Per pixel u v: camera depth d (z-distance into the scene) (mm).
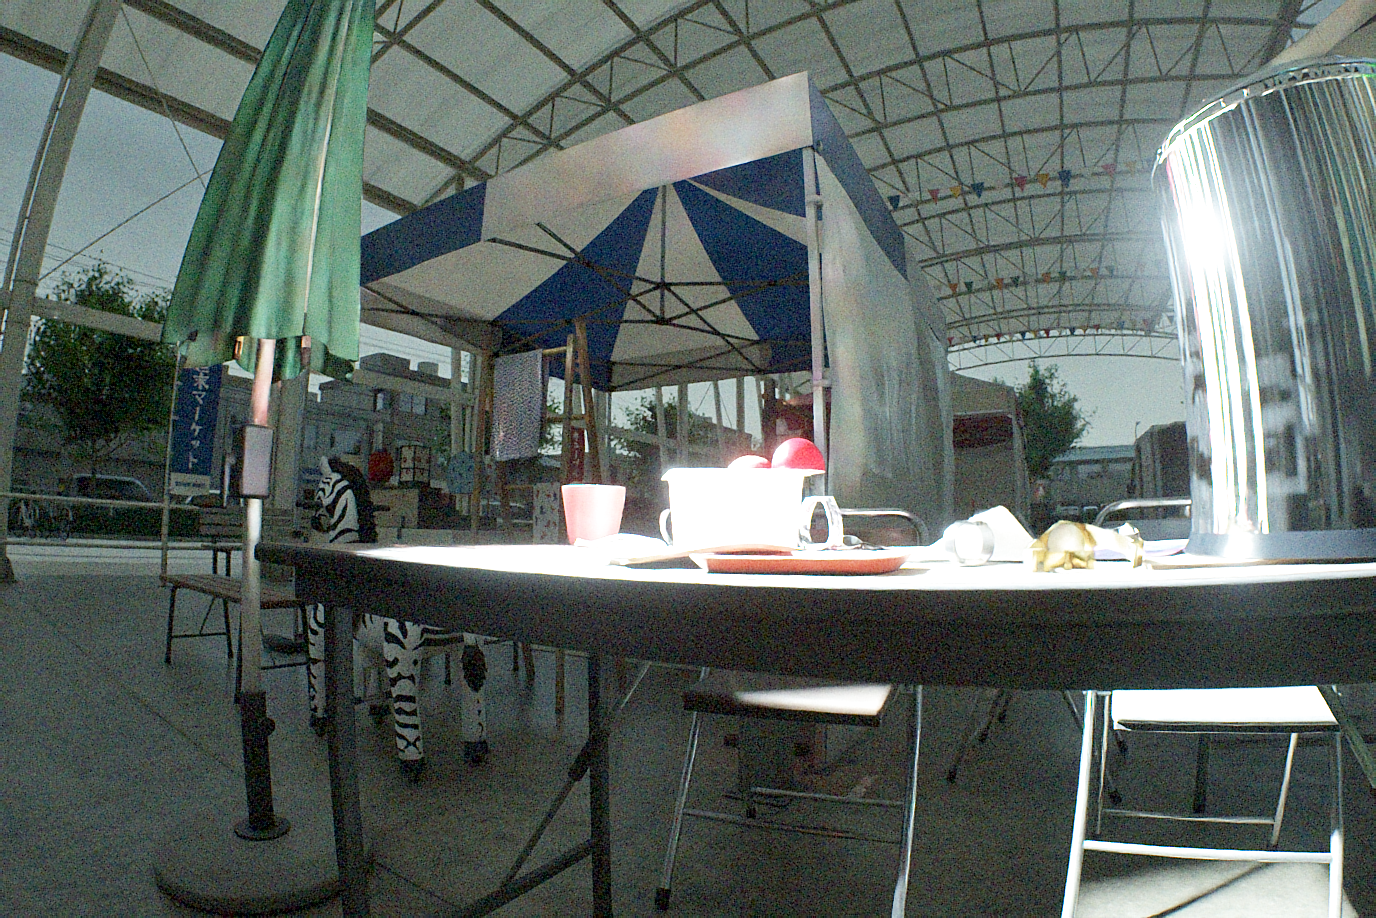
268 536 6813
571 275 4721
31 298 4546
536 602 506
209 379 5904
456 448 10060
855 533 1412
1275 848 972
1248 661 276
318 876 1005
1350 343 272
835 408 2017
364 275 3243
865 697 1056
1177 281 402
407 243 3089
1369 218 264
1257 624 276
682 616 443
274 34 1207
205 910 879
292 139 1134
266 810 1105
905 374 3069
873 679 376
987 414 7173
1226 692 849
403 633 1690
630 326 5665
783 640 406
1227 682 280
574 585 466
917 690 1181
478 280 4357
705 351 5722
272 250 1089
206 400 5865
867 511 1443
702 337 5594
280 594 2409
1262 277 317
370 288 3885
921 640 365
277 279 1106
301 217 1146
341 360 1427
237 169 1125
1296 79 289
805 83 2099
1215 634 287
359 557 601
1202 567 325
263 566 6810
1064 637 326
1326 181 280
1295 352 299
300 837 1107
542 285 4710
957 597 341
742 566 446
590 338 5679
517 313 4930
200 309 1053
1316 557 278
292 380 7134
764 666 410
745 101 2209
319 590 664
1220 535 350
